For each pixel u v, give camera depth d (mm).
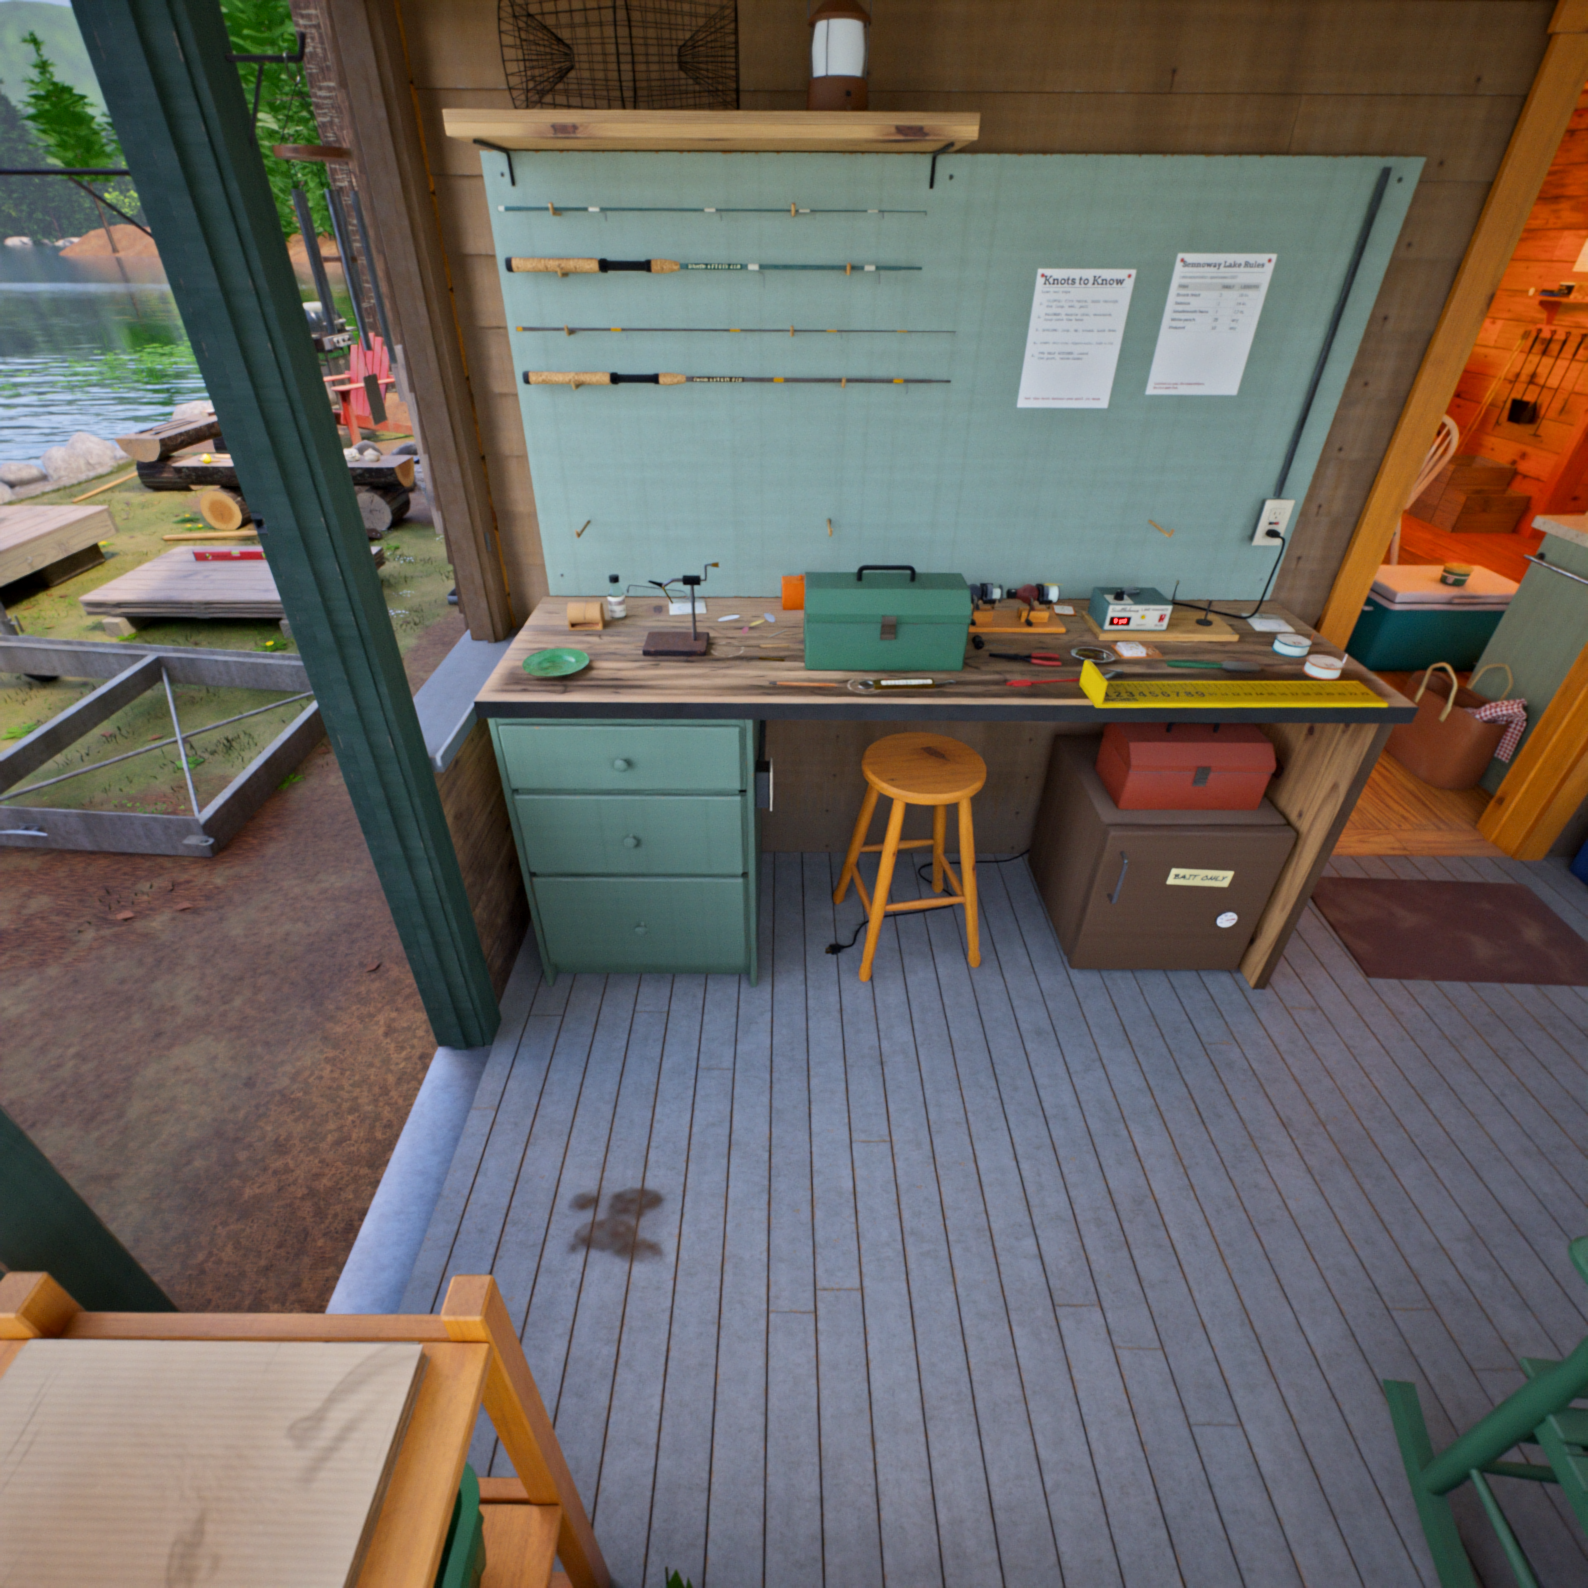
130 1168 1806
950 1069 2035
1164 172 1703
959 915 2498
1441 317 1864
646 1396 1458
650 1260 1651
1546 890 2609
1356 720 1741
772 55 1624
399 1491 638
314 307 8744
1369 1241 1690
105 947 2364
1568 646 2766
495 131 1470
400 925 1851
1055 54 1622
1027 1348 1524
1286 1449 1398
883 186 1718
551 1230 1700
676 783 1849
